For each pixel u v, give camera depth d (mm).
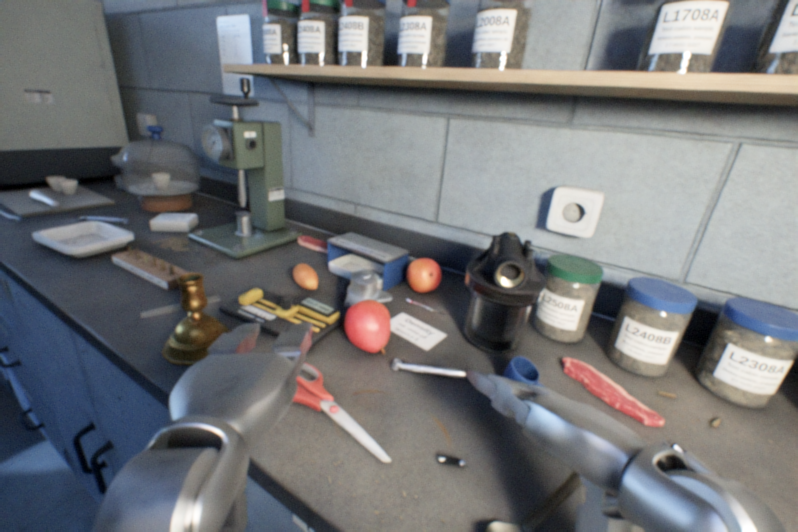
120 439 726
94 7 1270
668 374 573
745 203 584
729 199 593
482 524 341
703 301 650
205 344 519
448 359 565
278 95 1049
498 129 754
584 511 268
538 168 734
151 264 745
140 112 1468
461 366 552
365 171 962
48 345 833
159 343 547
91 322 582
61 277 707
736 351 504
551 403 296
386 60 843
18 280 715
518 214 781
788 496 392
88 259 788
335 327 604
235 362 289
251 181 961
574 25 638
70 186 1173
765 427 484
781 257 580
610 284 708
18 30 1134
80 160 1345
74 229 887
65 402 909
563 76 496
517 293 521
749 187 577
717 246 618
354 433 416
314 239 979
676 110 597
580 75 486
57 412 1003
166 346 535
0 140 1161
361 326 539
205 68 1184
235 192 1253
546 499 367
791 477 415
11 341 1088
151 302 650
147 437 627
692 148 600
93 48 1295
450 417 458
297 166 1088
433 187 869
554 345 623
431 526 336
